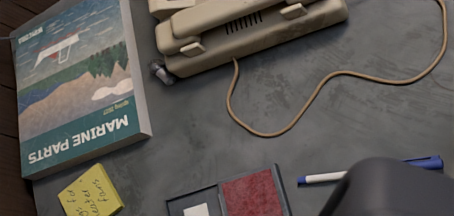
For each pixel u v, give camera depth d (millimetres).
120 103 715
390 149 556
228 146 646
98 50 768
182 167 666
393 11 604
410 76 571
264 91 648
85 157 728
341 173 562
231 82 674
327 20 612
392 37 595
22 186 783
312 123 606
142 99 721
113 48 755
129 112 703
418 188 67
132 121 696
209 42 656
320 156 589
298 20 610
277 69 649
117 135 699
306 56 637
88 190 712
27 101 803
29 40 850
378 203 63
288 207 578
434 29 575
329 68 618
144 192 679
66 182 745
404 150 548
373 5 618
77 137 731
